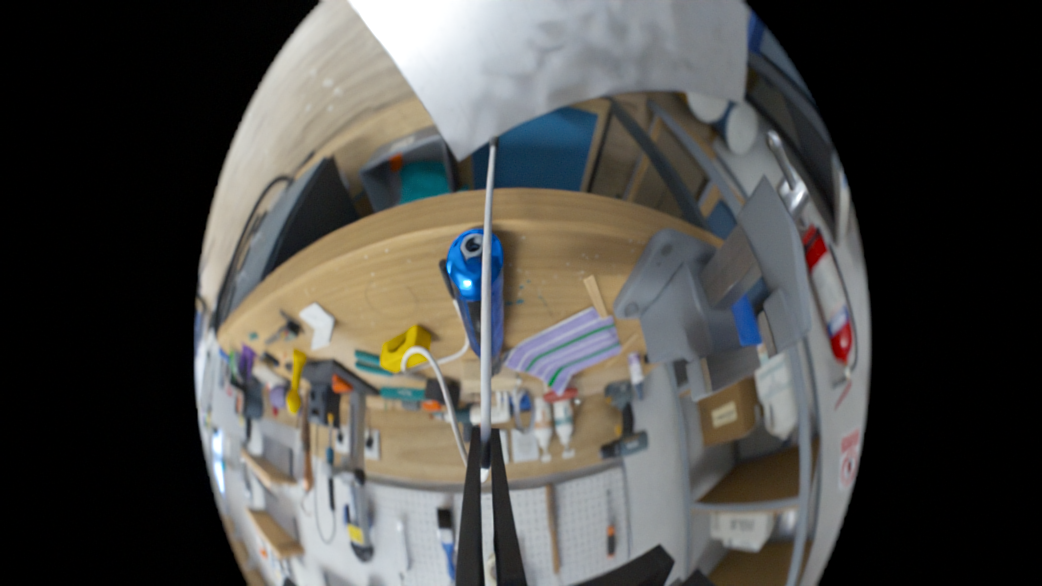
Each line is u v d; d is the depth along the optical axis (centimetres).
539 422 62.2
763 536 22.5
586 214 16.3
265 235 17.2
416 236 14.2
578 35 8.9
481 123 15.7
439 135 46.4
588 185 83.6
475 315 15.9
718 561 51.6
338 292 15.9
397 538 49.0
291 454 45.7
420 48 7.7
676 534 59.3
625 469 68.1
